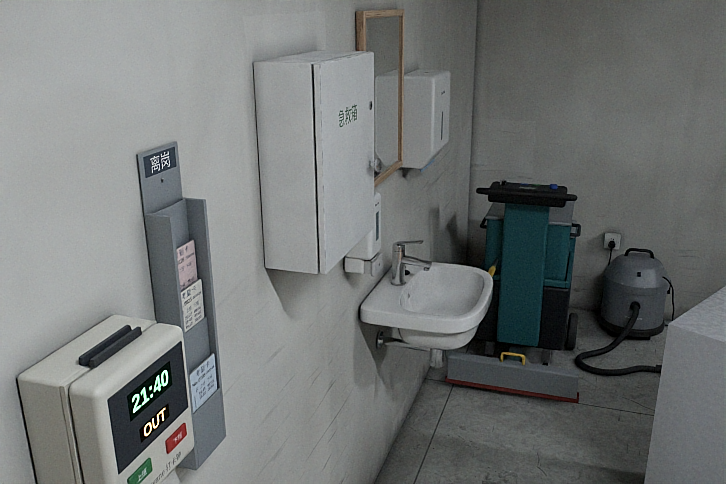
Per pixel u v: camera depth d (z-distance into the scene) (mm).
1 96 836
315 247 1519
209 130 1296
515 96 3955
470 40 3764
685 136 3734
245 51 1398
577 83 3826
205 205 1209
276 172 1491
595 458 2846
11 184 863
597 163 3926
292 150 1463
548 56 3831
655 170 3838
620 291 3738
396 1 2368
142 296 1147
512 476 2743
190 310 1227
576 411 3171
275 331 1673
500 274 3291
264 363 1630
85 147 983
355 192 1672
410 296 2498
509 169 4098
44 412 899
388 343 2540
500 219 3284
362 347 2382
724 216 3797
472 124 4085
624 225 3986
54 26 906
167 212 1164
